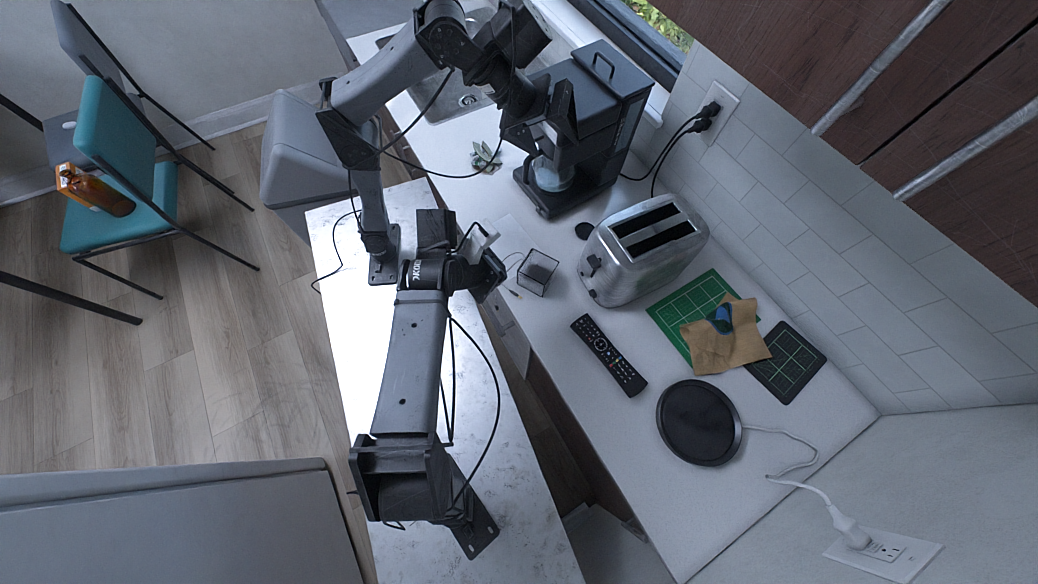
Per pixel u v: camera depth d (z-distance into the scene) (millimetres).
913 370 686
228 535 886
